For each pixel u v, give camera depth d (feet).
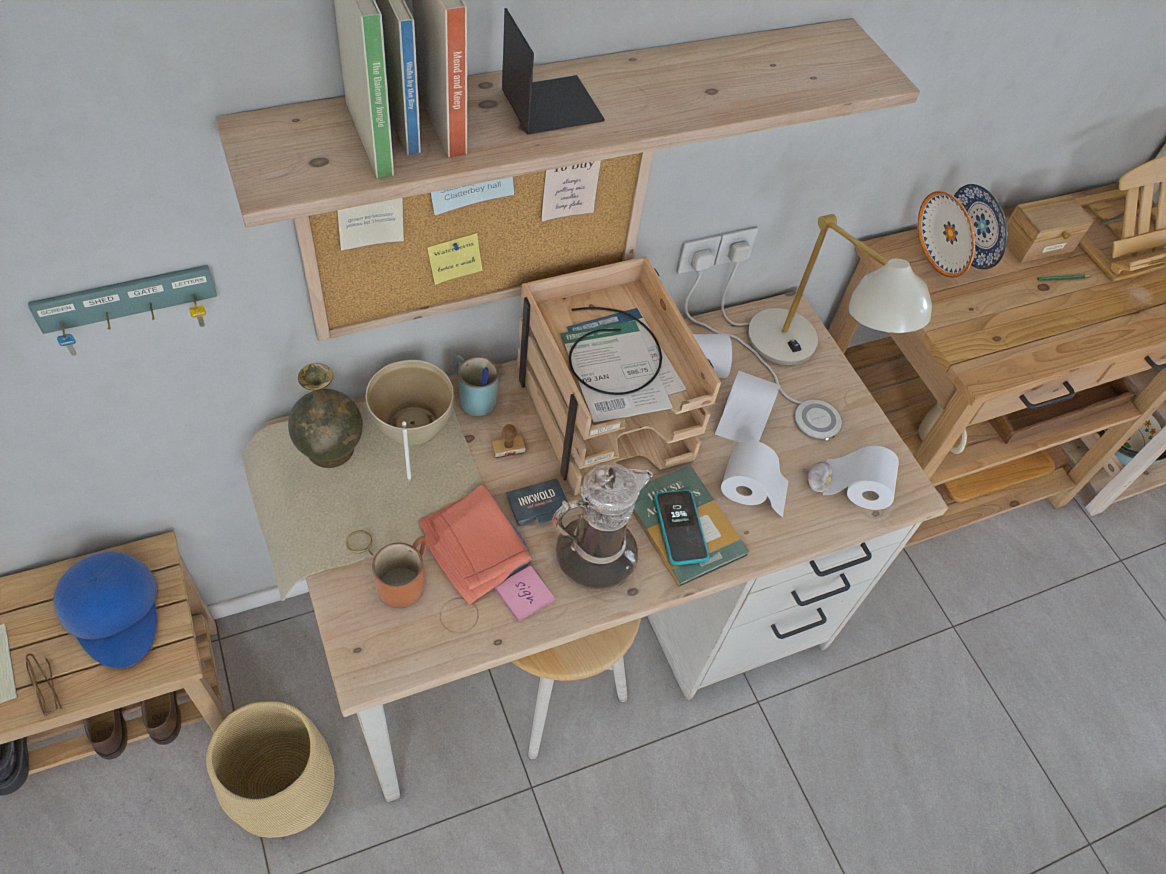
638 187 5.711
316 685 7.642
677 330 5.899
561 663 6.364
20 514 6.013
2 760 6.359
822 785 7.558
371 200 4.223
